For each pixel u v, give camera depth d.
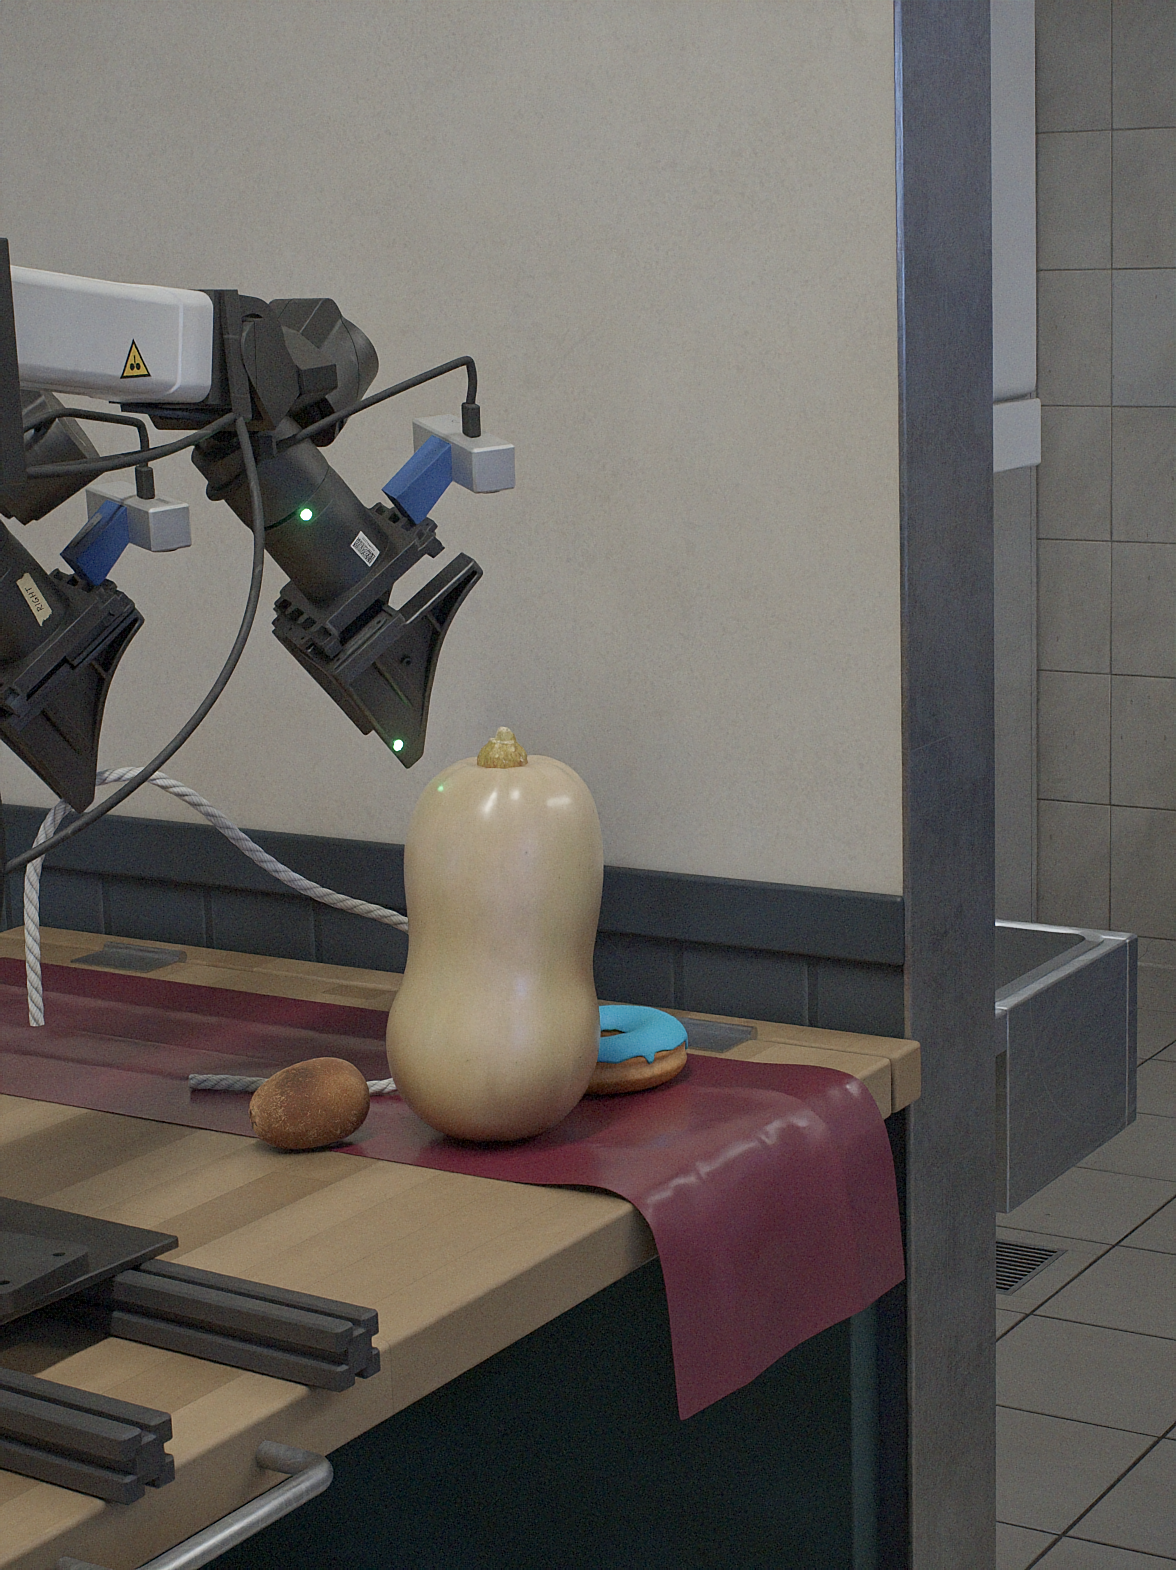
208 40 1.972
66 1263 1.321
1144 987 5.477
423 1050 1.590
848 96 1.731
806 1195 1.645
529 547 1.907
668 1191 1.547
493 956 1.581
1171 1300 3.888
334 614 1.578
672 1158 1.576
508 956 1.582
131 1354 1.334
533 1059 1.584
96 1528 1.174
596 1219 1.500
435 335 1.917
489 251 1.883
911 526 1.762
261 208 1.973
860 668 1.795
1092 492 5.523
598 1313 1.934
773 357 1.789
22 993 1.984
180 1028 1.887
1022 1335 3.782
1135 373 5.436
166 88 1.998
